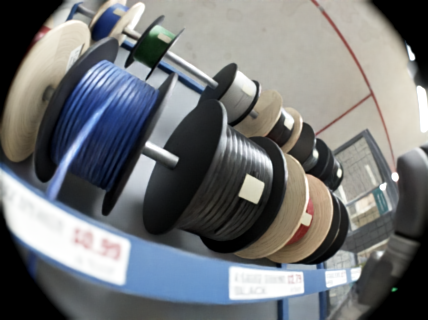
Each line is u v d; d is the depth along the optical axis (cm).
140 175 50.9
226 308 44.2
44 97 22.6
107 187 26.5
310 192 51.4
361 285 12.7
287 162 44.7
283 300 54.9
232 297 14.0
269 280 17.7
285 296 17.7
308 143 76.9
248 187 29.7
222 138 26.5
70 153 12.8
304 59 171.2
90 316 22.8
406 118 202.5
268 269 18.5
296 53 167.4
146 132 20.8
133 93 24.5
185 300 11.6
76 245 8.9
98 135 21.7
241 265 16.7
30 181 28.2
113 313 26.7
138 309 30.9
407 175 11.9
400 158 13.6
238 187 30.2
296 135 69.6
